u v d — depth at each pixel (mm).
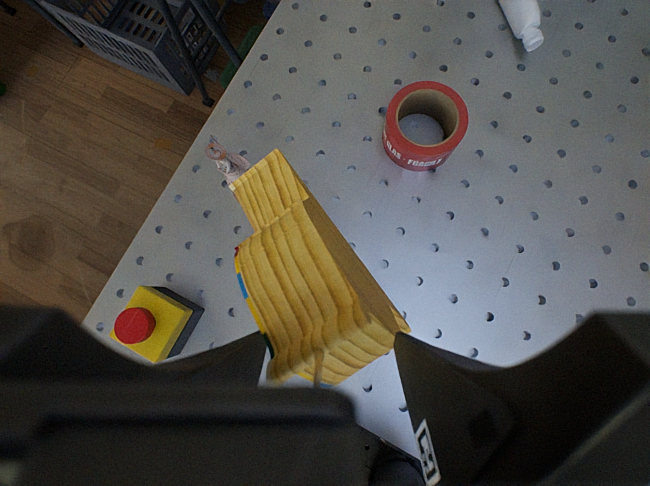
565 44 451
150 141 1223
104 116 1248
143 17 1299
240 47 1115
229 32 1287
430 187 425
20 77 1291
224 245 423
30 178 1217
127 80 1270
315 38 468
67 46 1307
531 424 55
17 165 1228
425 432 106
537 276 401
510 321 393
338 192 429
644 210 409
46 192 1205
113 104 1255
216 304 411
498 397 63
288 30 472
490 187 421
